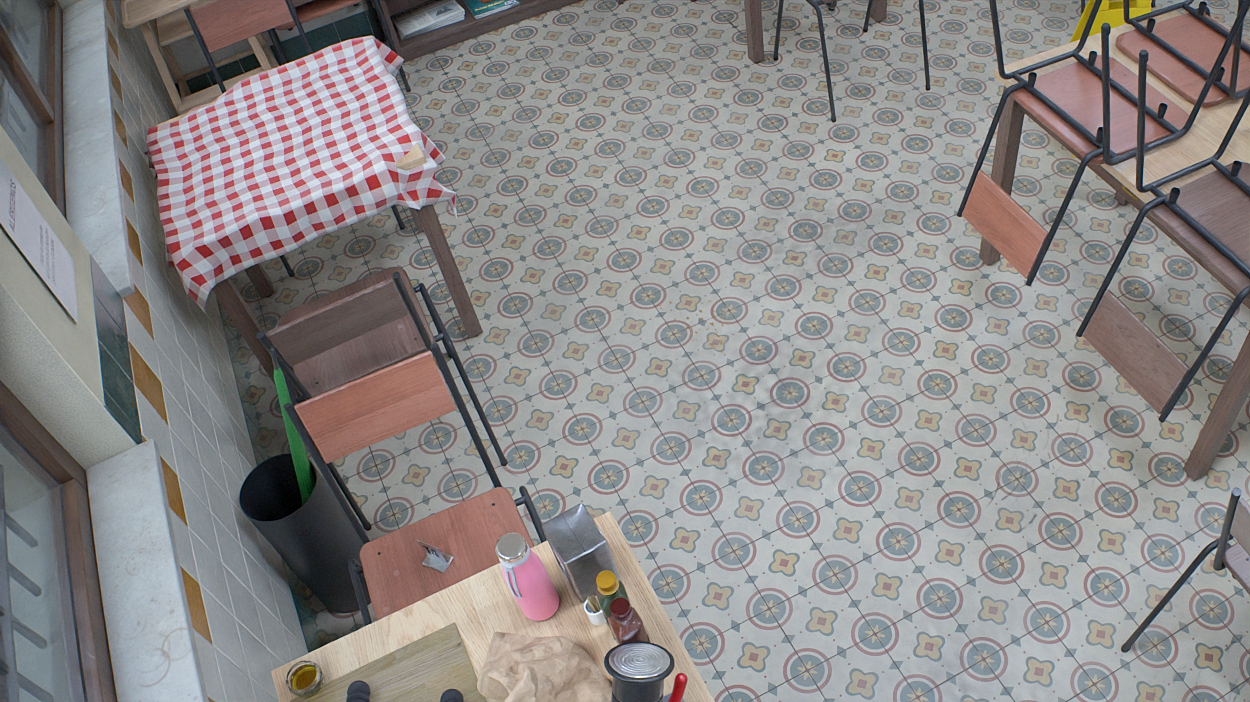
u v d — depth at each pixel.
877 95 3.901
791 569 2.683
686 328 3.211
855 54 4.078
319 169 2.622
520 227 3.538
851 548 2.712
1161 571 2.623
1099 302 2.538
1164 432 2.887
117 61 3.037
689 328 3.210
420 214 2.786
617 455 2.930
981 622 2.565
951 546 2.701
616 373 3.114
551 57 4.178
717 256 3.398
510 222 3.557
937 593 2.620
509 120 3.924
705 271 3.359
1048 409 2.956
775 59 4.065
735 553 2.720
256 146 2.709
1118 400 2.963
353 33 4.299
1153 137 2.509
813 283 3.302
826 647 2.546
